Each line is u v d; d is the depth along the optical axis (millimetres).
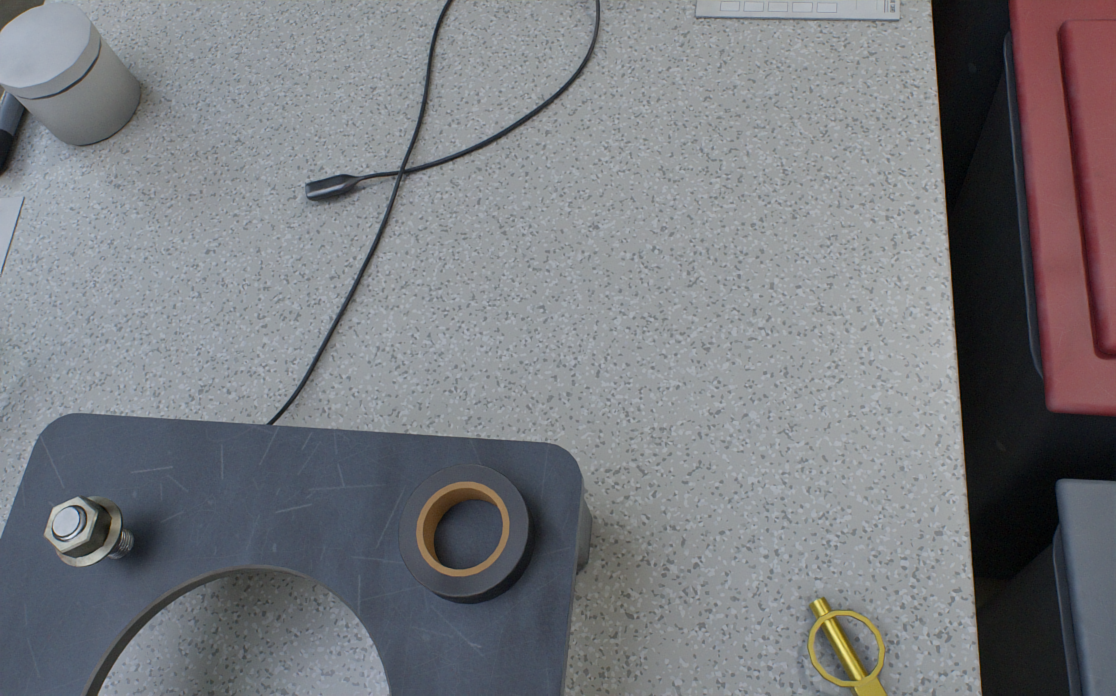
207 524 458
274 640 540
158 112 734
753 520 528
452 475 429
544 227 634
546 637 410
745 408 557
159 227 684
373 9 747
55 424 496
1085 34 735
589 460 558
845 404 549
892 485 524
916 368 551
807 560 514
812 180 618
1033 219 688
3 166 735
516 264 624
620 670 504
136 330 648
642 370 577
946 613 492
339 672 526
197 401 616
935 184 602
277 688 527
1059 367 636
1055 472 787
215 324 640
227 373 622
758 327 578
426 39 725
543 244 628
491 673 407
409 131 688
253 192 685
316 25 749
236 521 456
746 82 660
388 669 414
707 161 637
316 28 748
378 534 442
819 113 640
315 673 528
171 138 720
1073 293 657
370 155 683
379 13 745
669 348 581
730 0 692
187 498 465
